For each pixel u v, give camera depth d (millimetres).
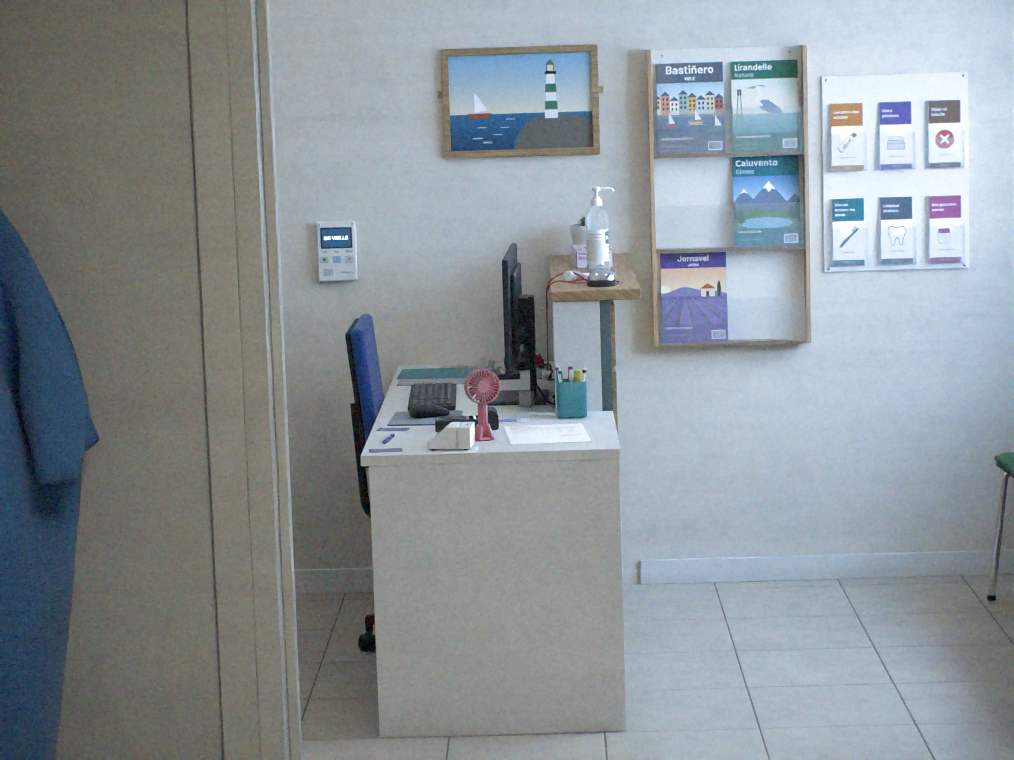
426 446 6432
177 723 3020
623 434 8025
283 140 7908
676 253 7927
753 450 8026
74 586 2998
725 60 7844
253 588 2983
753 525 8061
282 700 3002
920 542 8061
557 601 6370
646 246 7938
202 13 2887
